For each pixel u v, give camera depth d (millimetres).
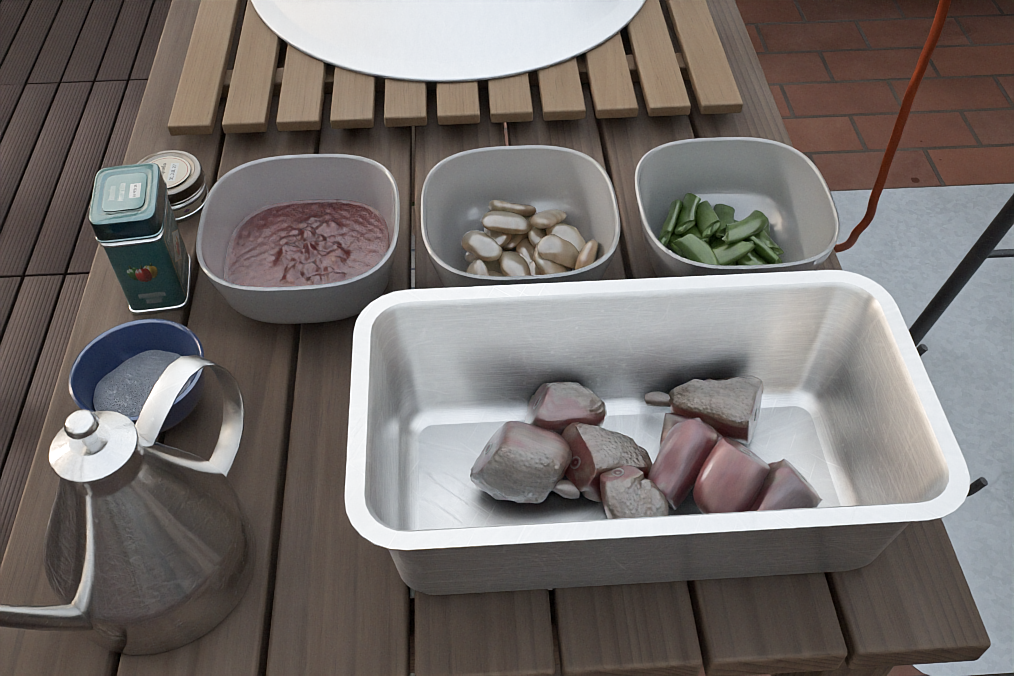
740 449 580
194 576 525
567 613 564
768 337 626
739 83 901
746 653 548
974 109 2089
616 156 833
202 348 640
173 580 518
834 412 642
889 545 592
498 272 713
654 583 576
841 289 599
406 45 870
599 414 619
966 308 1713
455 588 556
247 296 648
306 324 709
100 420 492
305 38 893
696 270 659
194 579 525
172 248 694
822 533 525
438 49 867
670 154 744
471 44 869
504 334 609
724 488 575
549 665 544
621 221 783
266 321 680
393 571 581
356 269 705
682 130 856
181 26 965
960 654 558
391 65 865
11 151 2003
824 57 2216
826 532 524
